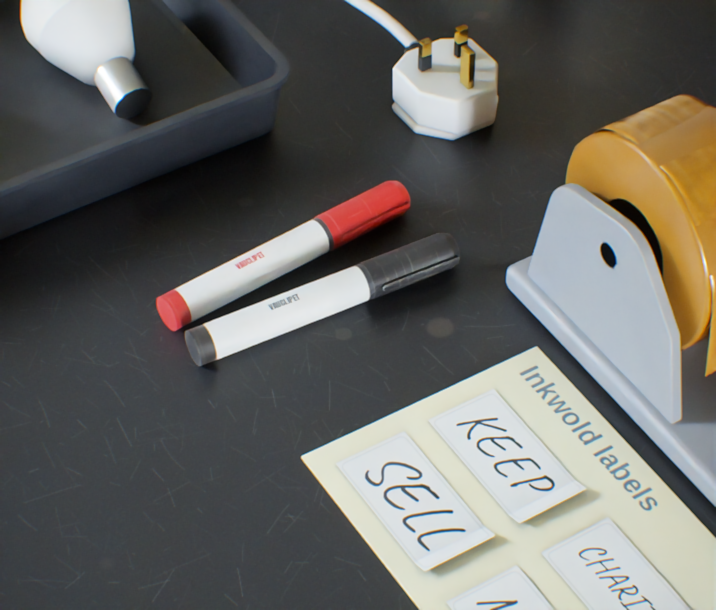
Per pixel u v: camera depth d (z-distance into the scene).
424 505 0.773
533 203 0.910
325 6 1.027
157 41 0.998
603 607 0.735
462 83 0.933
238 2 1.030
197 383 0.825
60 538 0.763
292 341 0.844
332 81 0.979
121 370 0.831
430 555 0.754
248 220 0.901
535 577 0.747
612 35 1.008
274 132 0.949
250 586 0.746
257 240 0.891
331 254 0.884
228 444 0.800
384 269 0.853
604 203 0.776
